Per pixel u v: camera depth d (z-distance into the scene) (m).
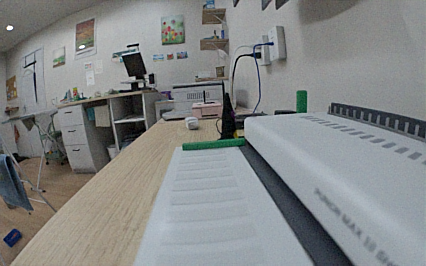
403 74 0.130
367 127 0.149
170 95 2.025
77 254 0.099
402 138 0.099
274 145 0.152
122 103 1.810
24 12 1.049
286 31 0.453
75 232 0.125
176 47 2.037
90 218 0.152
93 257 0.101
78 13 1.754
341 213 0.063
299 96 0.265
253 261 0.069
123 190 0.218
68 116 1.501
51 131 2.052
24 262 0.060
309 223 0.088
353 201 0.057
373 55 0.181
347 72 0.252
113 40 1.934
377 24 0.152
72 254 0.097
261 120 0.228
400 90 0.141
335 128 0.158
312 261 0.062
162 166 0.298
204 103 0.794
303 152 0.111
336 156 0.095
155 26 1.947
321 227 0.081
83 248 0.108
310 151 0.110
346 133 0.138
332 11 0.245
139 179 0.252
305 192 0.100
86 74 1.999
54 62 1.867
